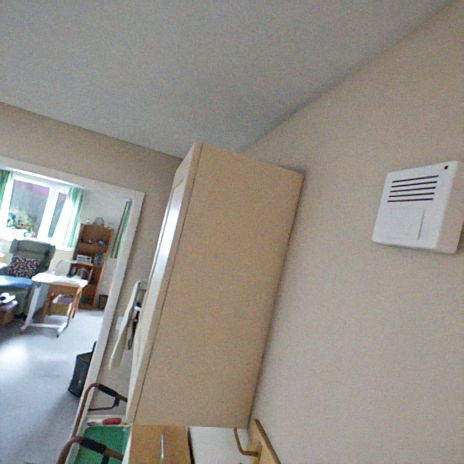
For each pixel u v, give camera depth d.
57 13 0.851
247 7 0.640
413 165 0.519
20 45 1.108
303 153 0.924
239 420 0.853
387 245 0.520
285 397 0.717
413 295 0.461
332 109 0.823
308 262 0.752
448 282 0.417
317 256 0.721
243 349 0.848
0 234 5.448
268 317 0.865
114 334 2.201
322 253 0.704
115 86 1.227
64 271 5.792
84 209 5.841
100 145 2.126
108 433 1.789
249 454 0.730
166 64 0.951
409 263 0.480
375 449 0.470
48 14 0.870
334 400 0.566
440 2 0.551
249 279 0.845
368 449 0.480
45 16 0.884
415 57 0.580
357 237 0.605
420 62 0.565
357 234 0.607
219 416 0.836
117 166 2.161
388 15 0.586
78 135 2.087
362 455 0.489
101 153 2.130
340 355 0.576
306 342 0.686
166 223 1.254
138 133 1.868
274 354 0.809
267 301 0.863
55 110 1.824
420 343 0.435
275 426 0.730
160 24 0.766
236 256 0.832
